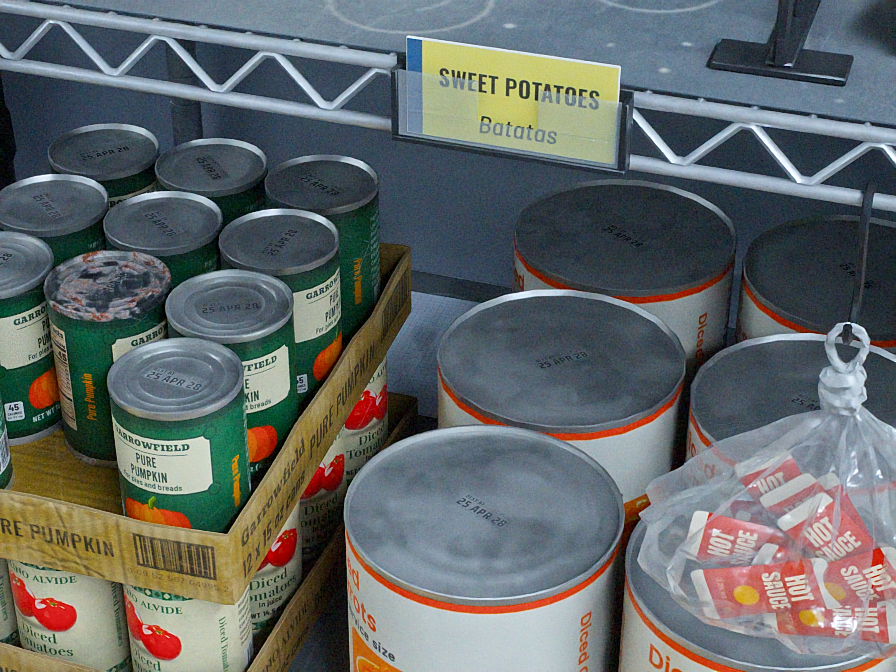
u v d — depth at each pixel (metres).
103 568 1.051
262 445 1.102
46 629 1.111
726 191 1.467
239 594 1.040
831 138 1.414
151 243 1.146
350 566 1.013
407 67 0.765
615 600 1.027
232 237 1.154
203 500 1.026
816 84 0.751
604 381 1.127
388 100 1.526
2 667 1.128
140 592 1.068
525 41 0.785
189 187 1.209
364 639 1.021
